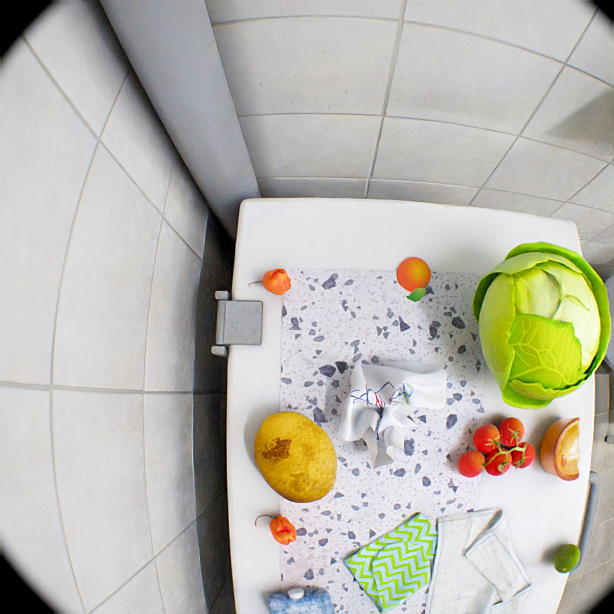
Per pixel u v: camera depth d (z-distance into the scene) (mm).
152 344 480
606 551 1103
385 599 400
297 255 528
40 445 222
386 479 460
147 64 286
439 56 394
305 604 388
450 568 421
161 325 513
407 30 356
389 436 443
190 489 586
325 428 476
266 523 447
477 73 412
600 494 1190
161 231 501
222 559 718
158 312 502
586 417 471
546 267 374
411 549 430
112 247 365
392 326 505
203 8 265
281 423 443
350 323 506
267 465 432
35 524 185
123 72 316
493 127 527
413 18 334
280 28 361
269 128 574
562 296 342
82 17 202
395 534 439
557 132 497
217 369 814
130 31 235
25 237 215
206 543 627
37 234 231
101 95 287
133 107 362
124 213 386
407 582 410
